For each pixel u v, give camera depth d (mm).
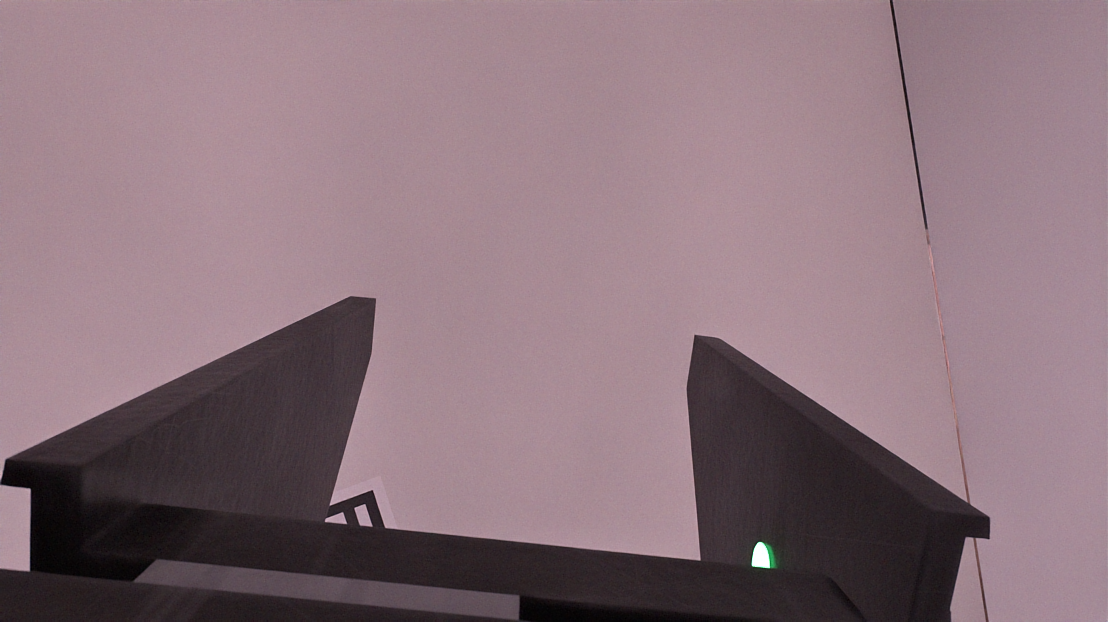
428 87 334
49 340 293
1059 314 372
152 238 302
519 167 351
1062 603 418
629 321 377
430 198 338
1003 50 362
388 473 341
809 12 399
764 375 93
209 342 312
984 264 406
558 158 358
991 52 368
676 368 388
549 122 355
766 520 80
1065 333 372
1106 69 320
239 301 315
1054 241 364
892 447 441
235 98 308
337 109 322
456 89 339
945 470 456
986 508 453
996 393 422
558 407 367
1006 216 385
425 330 342
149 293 303
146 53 296
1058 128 347
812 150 406
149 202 301
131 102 296
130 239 299
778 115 397
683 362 389
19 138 284
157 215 302
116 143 295
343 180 325
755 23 388
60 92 288
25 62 283
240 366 67
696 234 386
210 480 60
